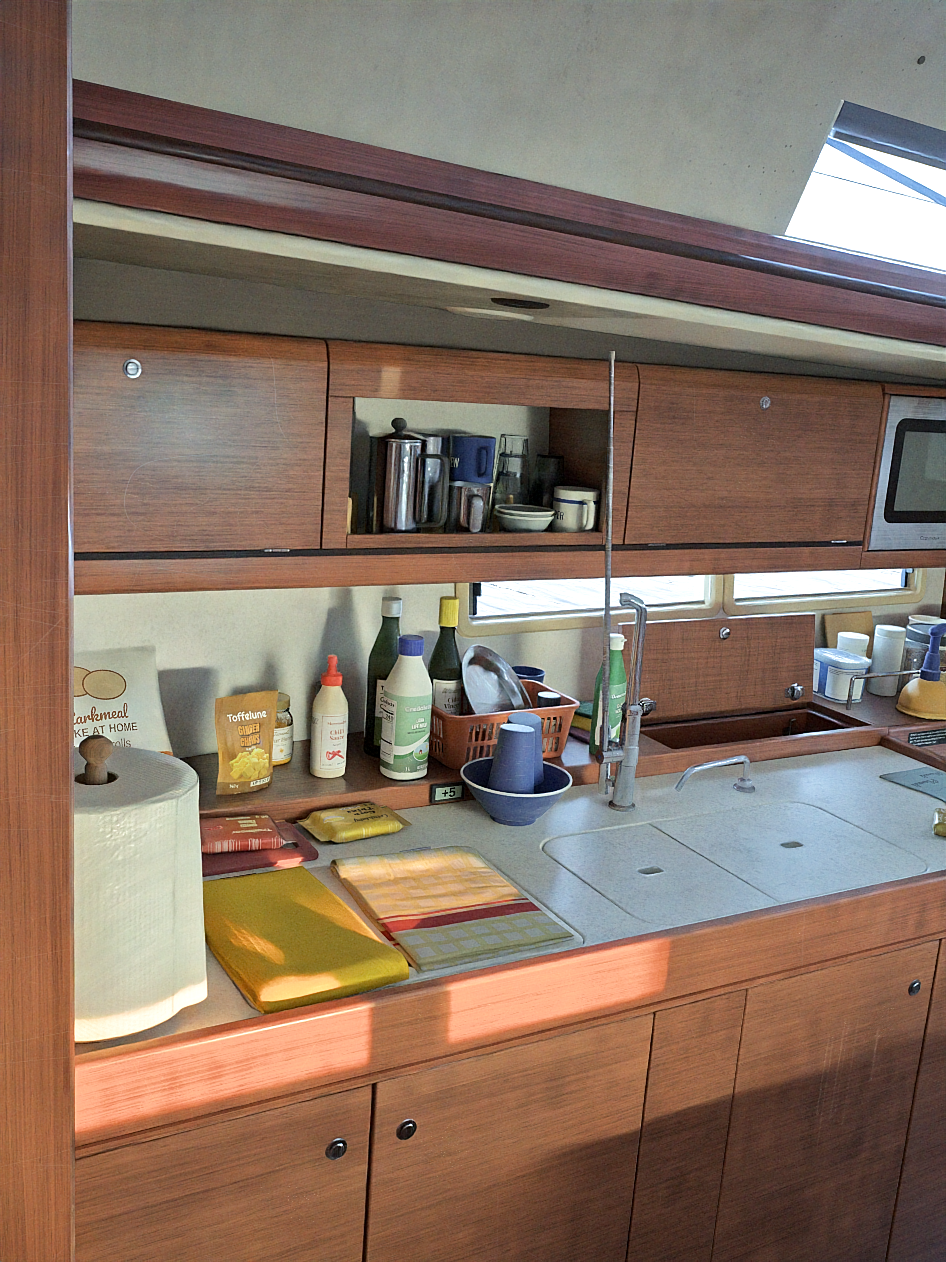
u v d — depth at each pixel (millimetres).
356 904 1520
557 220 1325
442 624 1984
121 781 1192
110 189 1084
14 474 651
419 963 1372
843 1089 1697
